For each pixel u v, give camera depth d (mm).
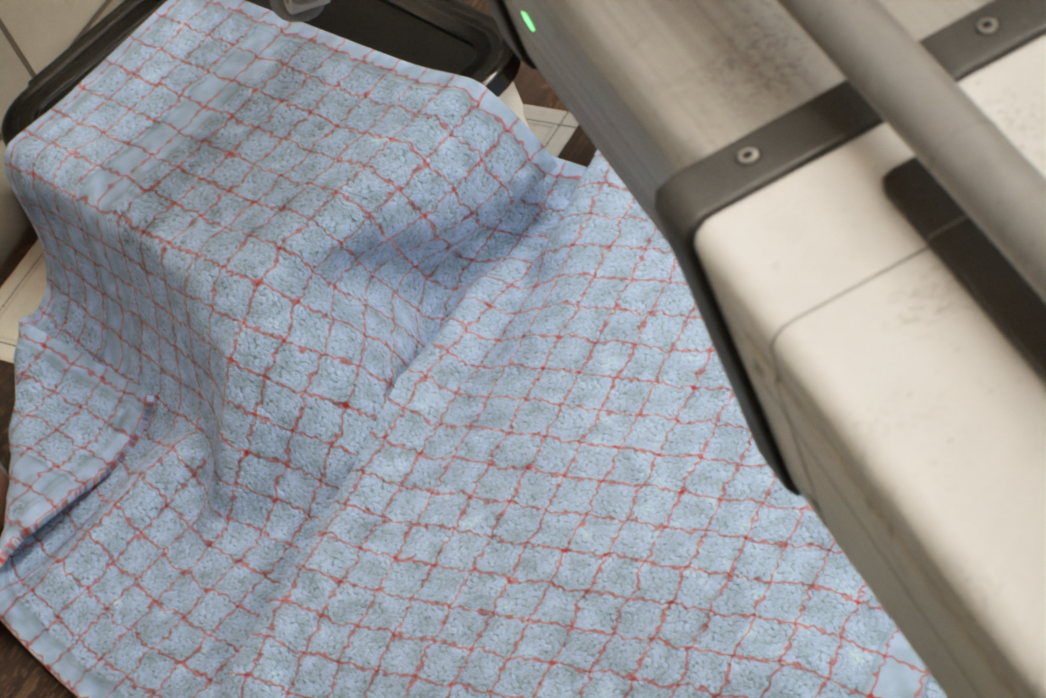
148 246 1143
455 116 1134
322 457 1119
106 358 1220
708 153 541
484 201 1149
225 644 1099
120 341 1209
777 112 542
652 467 1064
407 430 1117
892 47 490
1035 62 517
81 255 1209
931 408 470
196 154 1172
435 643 1041
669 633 1008
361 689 1042
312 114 1165
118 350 1212
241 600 1112
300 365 1108
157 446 1174
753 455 1052
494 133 1138
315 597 1071
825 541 1012
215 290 1113
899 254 496
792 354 491
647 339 1108
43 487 1167
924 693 976
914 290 489
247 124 1175
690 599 1016
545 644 1024
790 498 1032
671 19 571
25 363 1222
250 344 1109
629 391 1094
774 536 1022
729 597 1010
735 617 1003
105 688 1104
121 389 1203
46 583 1139
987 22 525
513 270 1180
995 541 447
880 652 986
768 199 516
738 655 992
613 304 1127
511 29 679
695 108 551
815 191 513
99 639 1123
